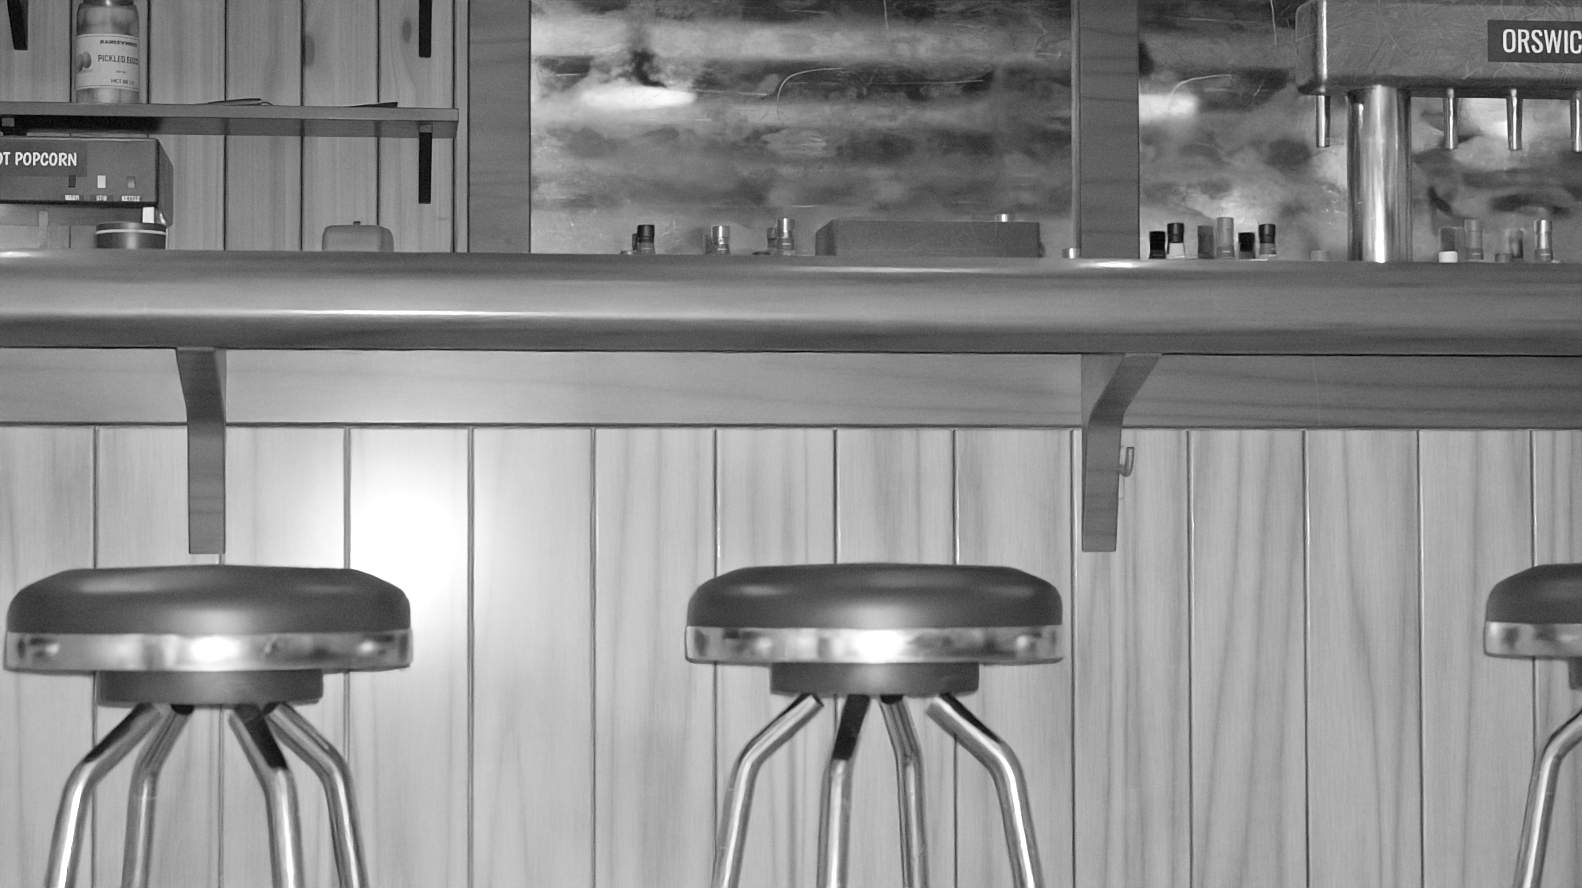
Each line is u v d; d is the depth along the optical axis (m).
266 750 2.735
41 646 2.701
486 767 3.436
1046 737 3.517
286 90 5.916
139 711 2.777
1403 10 3.664
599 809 3.450
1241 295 3.187
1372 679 3.567
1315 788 3.554
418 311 3.078
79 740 3.380
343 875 2.907
